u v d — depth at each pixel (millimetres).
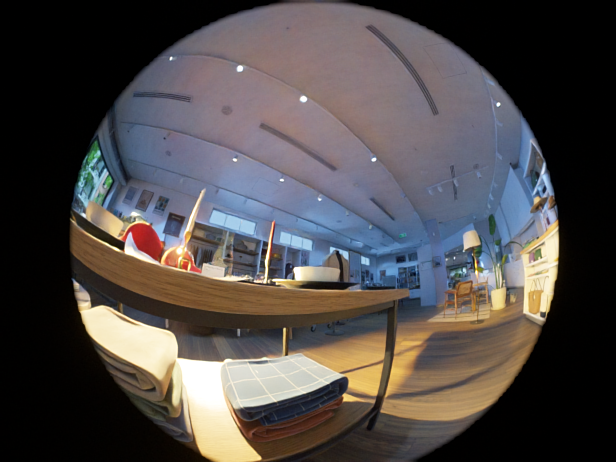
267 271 709
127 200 1896
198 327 1259
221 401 253
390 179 2987
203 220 3831
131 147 1071
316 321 236
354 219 5020
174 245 2788
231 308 123
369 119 1709
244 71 886
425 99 1032
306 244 6563
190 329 1240
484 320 997
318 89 1310
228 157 2484
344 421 236
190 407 131
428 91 878
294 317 212
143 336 155
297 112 1698
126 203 1871
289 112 1692
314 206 4377
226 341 1297
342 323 2918
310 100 1473
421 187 3022
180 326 1203
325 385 317
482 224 3606
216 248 3952
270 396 240
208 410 167
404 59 536
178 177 2732
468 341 750
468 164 1814
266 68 917
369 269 9331
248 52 583
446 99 839
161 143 1551
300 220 5296
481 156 1415
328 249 7177
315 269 394
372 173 2900
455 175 2259
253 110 1583
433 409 202
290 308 165
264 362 457
